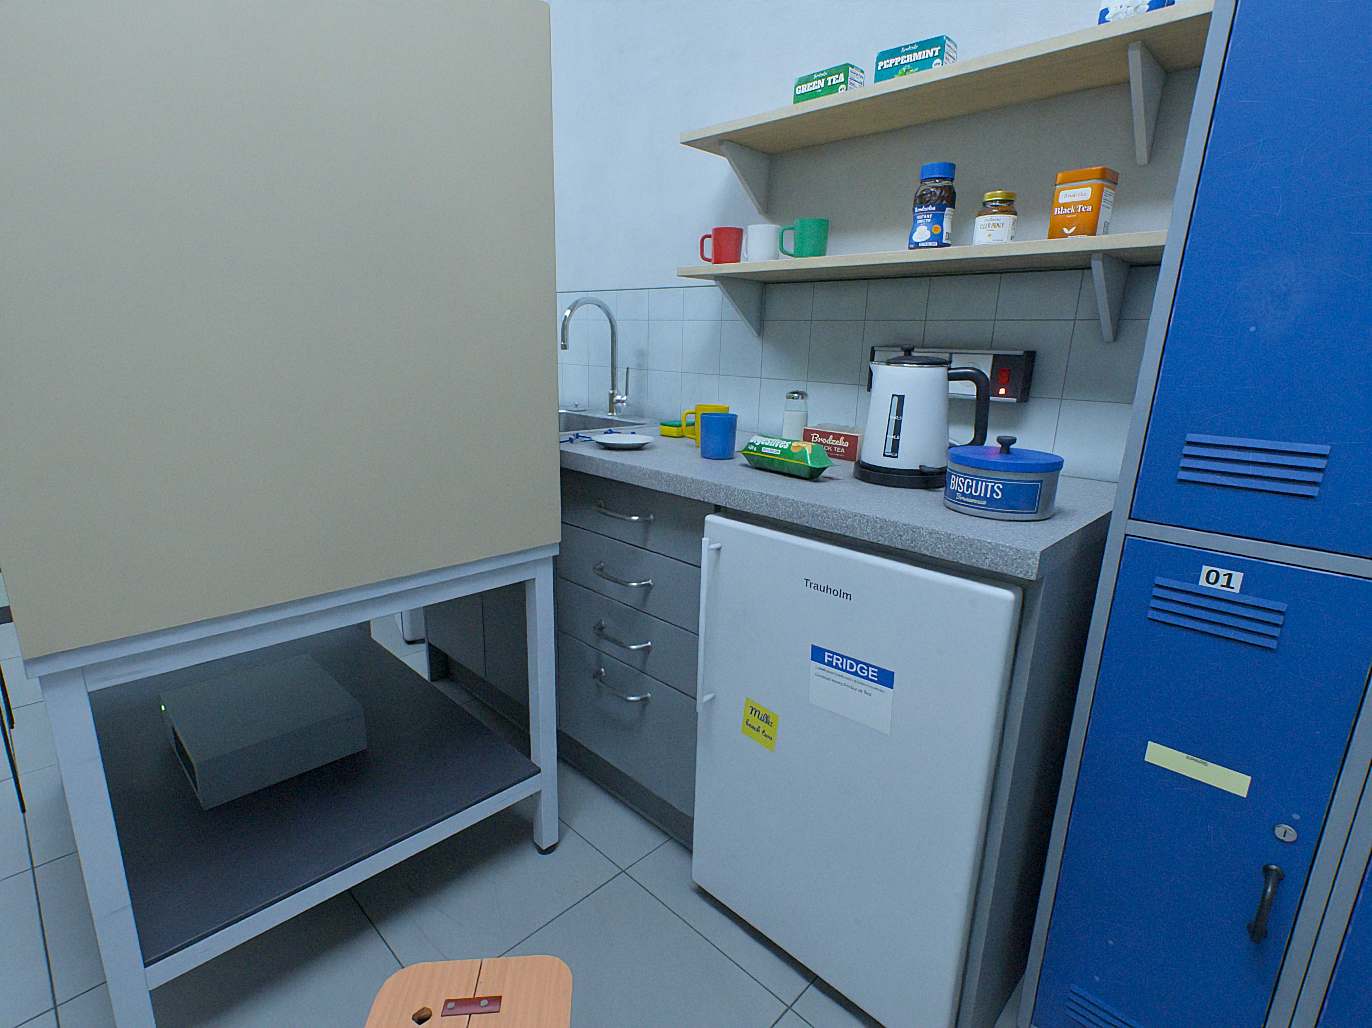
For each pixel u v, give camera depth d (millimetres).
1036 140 1327
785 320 1779
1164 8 999
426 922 1398
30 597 851
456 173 1112
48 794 1751
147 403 893
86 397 850
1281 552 826
